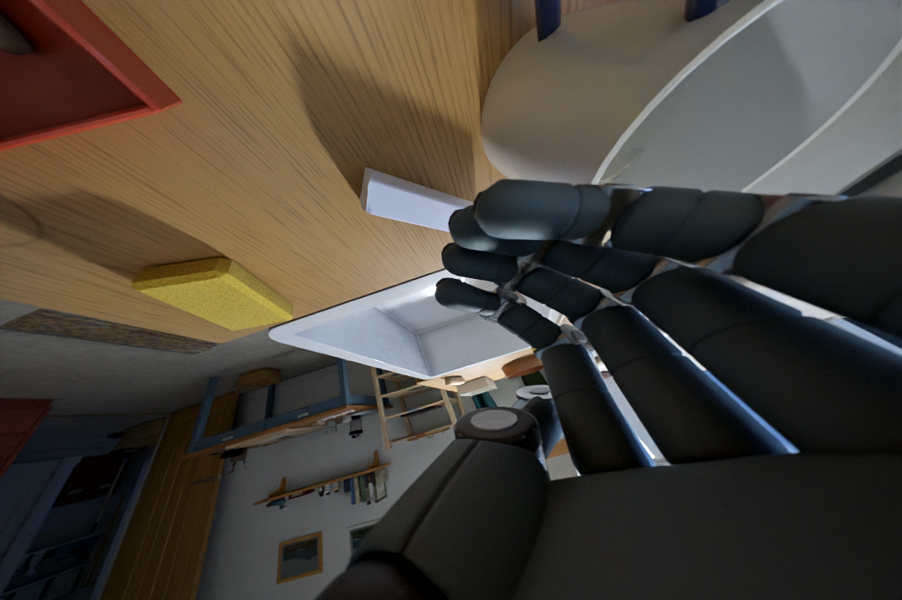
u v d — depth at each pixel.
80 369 1.415
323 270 0.219
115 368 1.499
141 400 2.008
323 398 2.257
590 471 0.053
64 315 1.040
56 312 1.017
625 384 0.057
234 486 1.977
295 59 0.103
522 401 0.085
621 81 0.070
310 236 0.183
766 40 0.083
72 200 0.126
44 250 0.143
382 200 0.148
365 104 0.122
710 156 0.117
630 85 0.068
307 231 0.179
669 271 0.055
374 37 0.103
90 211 0.132
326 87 0.113
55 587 2.536
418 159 0.153
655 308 0.054
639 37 0.068
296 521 1.719
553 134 0.093
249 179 0.138
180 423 2.329
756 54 0.088
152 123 0.108
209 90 0.104
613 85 0.072
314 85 0.111
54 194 0.122
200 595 1.604
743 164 0.109
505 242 0.064
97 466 3.093
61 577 2.590
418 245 0.222
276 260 0.195
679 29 0.061
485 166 0.170
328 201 0.162
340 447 1.950
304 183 0.148
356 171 0.150
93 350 1.296
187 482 1.941
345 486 1.655
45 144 0.106
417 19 0.102
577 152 0.084
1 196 0.117
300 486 1.851
